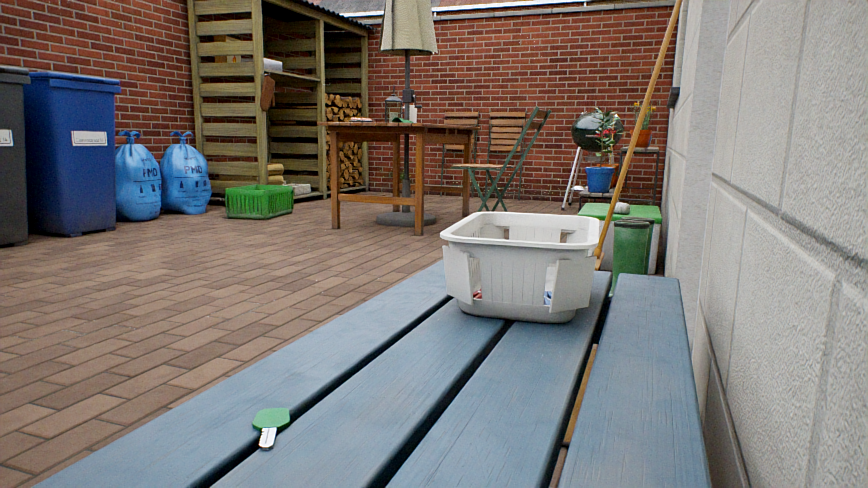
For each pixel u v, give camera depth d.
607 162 5.978
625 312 0.662
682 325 0.619
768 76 0.503
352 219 4.626
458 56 6.355
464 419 0.404
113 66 4.476
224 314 2.143
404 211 4.474
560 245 0.574
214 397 0.432
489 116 6.339
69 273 2.724
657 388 0.461
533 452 0.364
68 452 1.215
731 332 0.580
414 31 4.087
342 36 6.810
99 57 4.363
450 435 0.382
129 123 4.645
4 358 1.708
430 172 6.691
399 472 0.340
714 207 0.836
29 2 3.873
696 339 0.937
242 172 5.170
